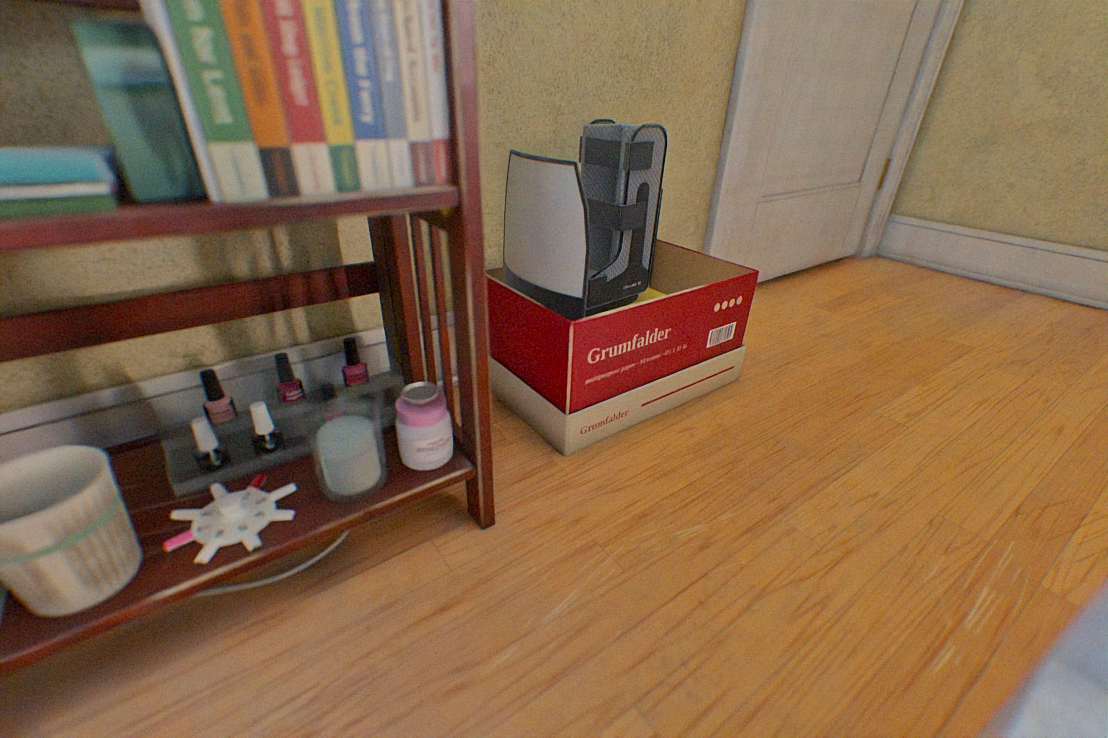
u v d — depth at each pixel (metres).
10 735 0.437
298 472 0.575
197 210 0.341
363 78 0.375
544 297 0.732
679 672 0.494
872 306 1.356
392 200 0.411
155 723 0.446
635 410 0.833
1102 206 1.343
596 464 0.762
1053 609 0.568
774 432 0.845
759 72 1.082
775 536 0.648
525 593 0.566
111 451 0.610
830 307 1.343
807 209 1.455
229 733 0.440
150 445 0.611
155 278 0.638
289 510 0.524
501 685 0.479
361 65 0.371
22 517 0.430
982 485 0.744
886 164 1.607
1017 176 1.457
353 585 0.570
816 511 0.688
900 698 0.479
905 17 1.355
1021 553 0.635
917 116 1.558
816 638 0.529
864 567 0.609
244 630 0.521
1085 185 1.357
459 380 0.566
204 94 0.328
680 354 0.852
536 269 0.729
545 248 0.704
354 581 0.574
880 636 0.533
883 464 0.779
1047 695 0.260
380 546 0.618
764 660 0.507
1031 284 1.482
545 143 0.877
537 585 0.575
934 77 1.511
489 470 0.603
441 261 0.550
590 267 0.940
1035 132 1.405
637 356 0.786
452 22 0.381
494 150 0.828
